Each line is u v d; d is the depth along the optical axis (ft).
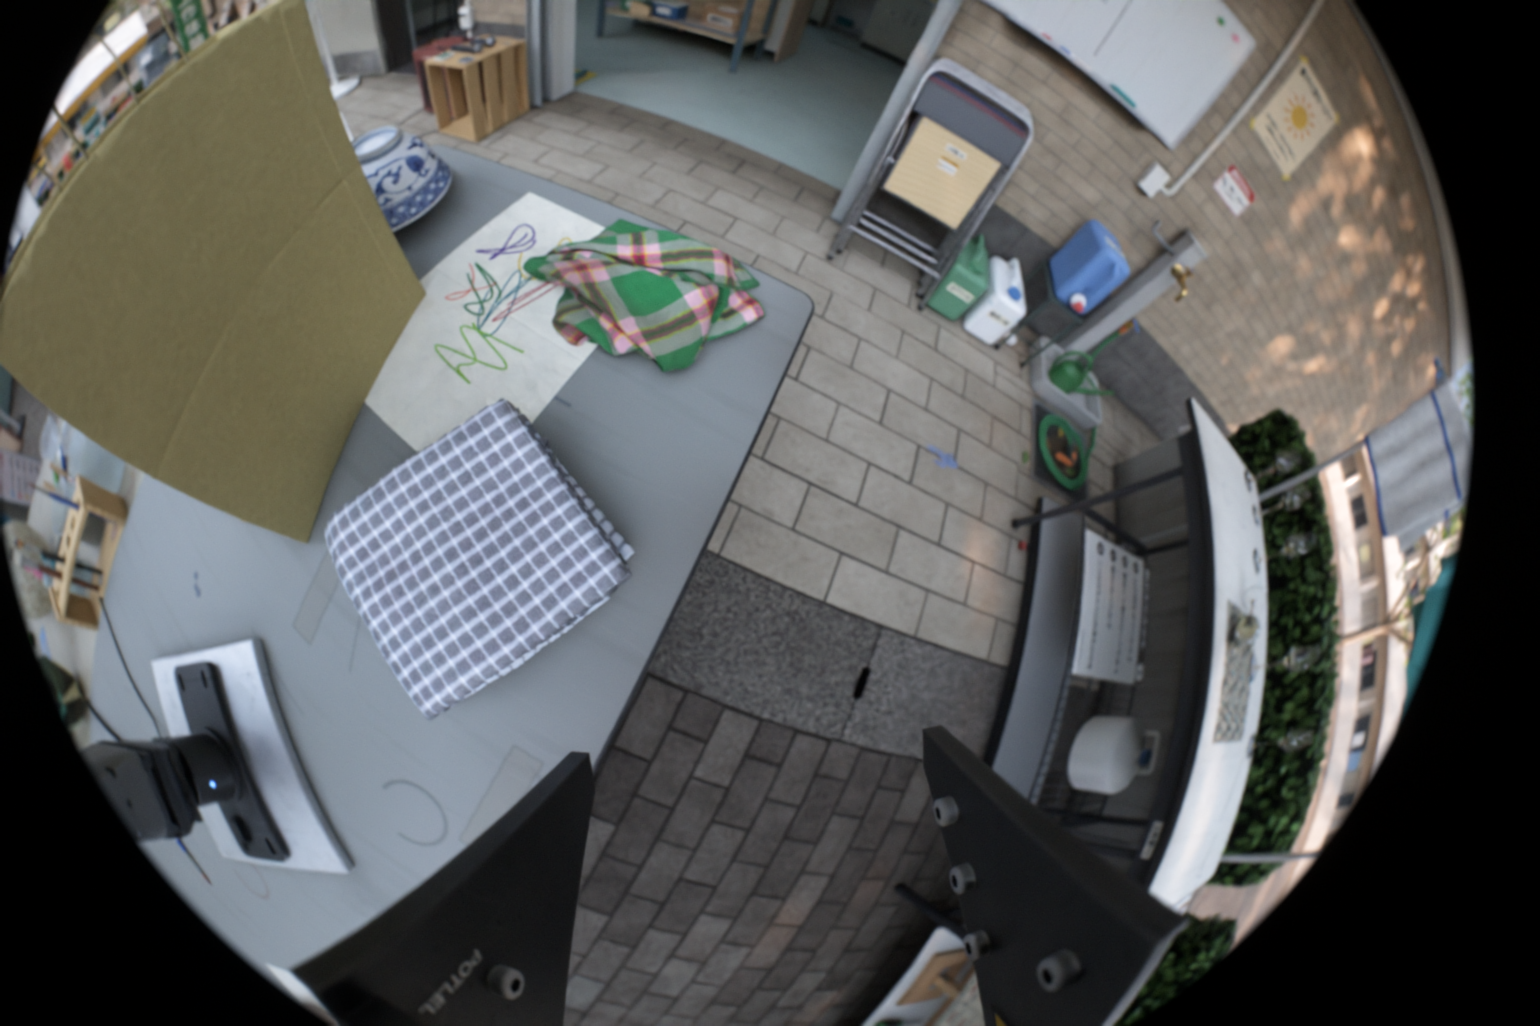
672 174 5.397
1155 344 4.644
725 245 4.938
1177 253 3.323
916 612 3.446
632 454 1.083
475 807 0.587
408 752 0.603
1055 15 2.390
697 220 5.043
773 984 1.389
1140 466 4.442
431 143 4.878
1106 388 5.793
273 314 0.558
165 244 0.237
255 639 0.547
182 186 0.234
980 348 5.229
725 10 7.072
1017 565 3.882
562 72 5.592
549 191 1.453
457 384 1.046
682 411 1.168
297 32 0.316
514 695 0.753
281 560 0.690
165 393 0.298
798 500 3.712
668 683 2.809
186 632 0.435
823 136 6.951
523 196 1.416
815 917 1.892
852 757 2.742
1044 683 3.050
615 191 5.005
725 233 5.051
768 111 6.987
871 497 3.878
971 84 3.347
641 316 1.144
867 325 4.865
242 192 0.378
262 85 0.310
